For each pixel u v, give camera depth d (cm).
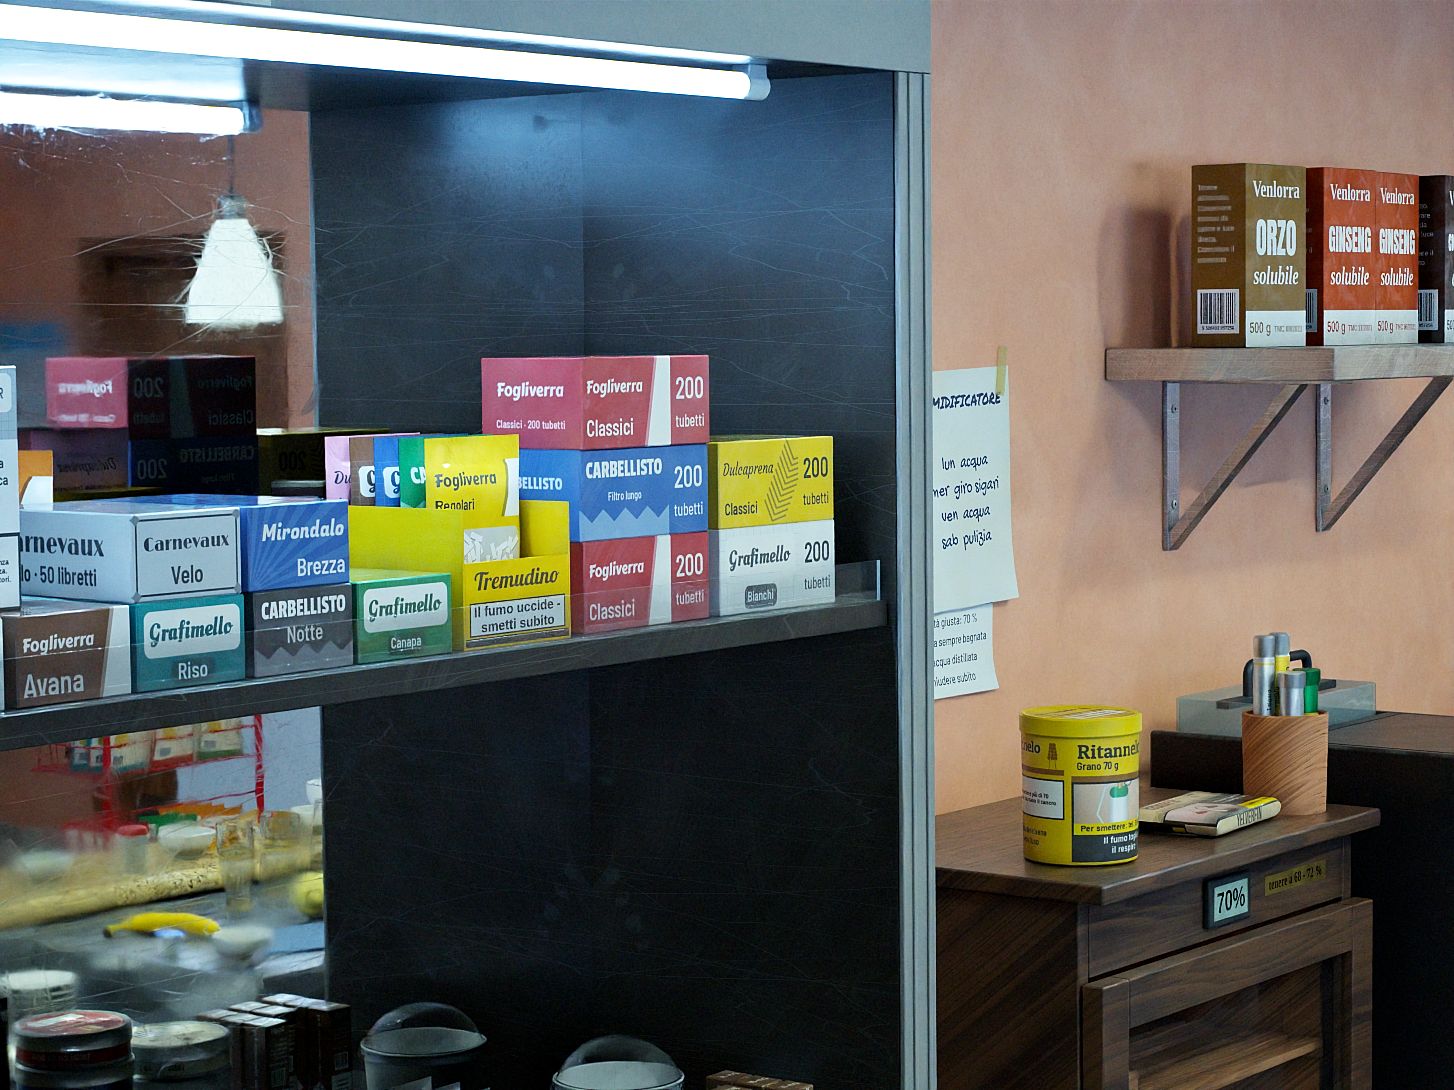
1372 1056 287.0
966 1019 250.9
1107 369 299.0
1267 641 276.7
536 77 194.8
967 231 280.0
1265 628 326.2
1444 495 358.8
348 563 181.8
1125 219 301.3
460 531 189.3
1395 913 284.7
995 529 285.0
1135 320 303.4
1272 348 288.3
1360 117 339.1
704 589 208.9
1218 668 318.7
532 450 201.1
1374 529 345.2
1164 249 307.3
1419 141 350.6
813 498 218.0
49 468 182.8
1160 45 305.3
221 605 173.9
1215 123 314.3
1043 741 250.6
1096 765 249.5
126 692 168.8
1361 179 306.5
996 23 282.5
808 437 217.4
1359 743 288.5
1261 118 321.8
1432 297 321.9
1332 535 337.4
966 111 279.2
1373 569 345.3
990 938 249.1
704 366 207.7
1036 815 251.8
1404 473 350.5
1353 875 287.0
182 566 171.8
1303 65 328.5
